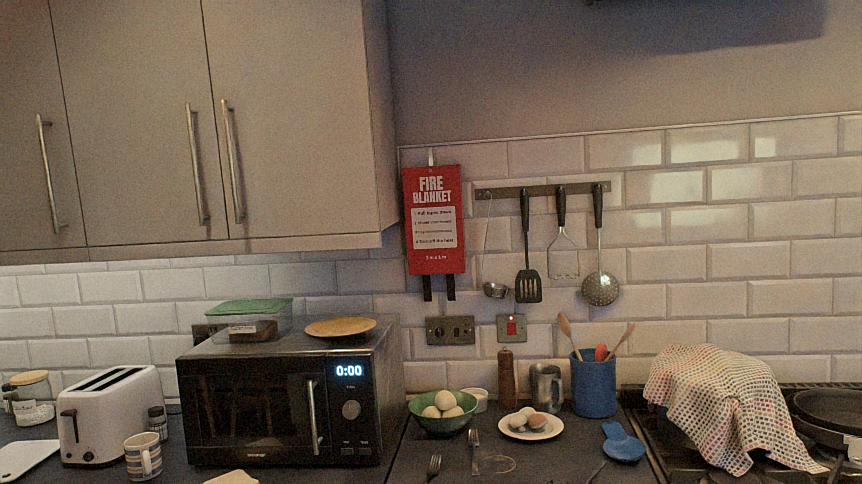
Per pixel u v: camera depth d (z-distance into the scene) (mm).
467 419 1568
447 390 1713
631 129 1651
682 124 1641
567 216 1711
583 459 1430
